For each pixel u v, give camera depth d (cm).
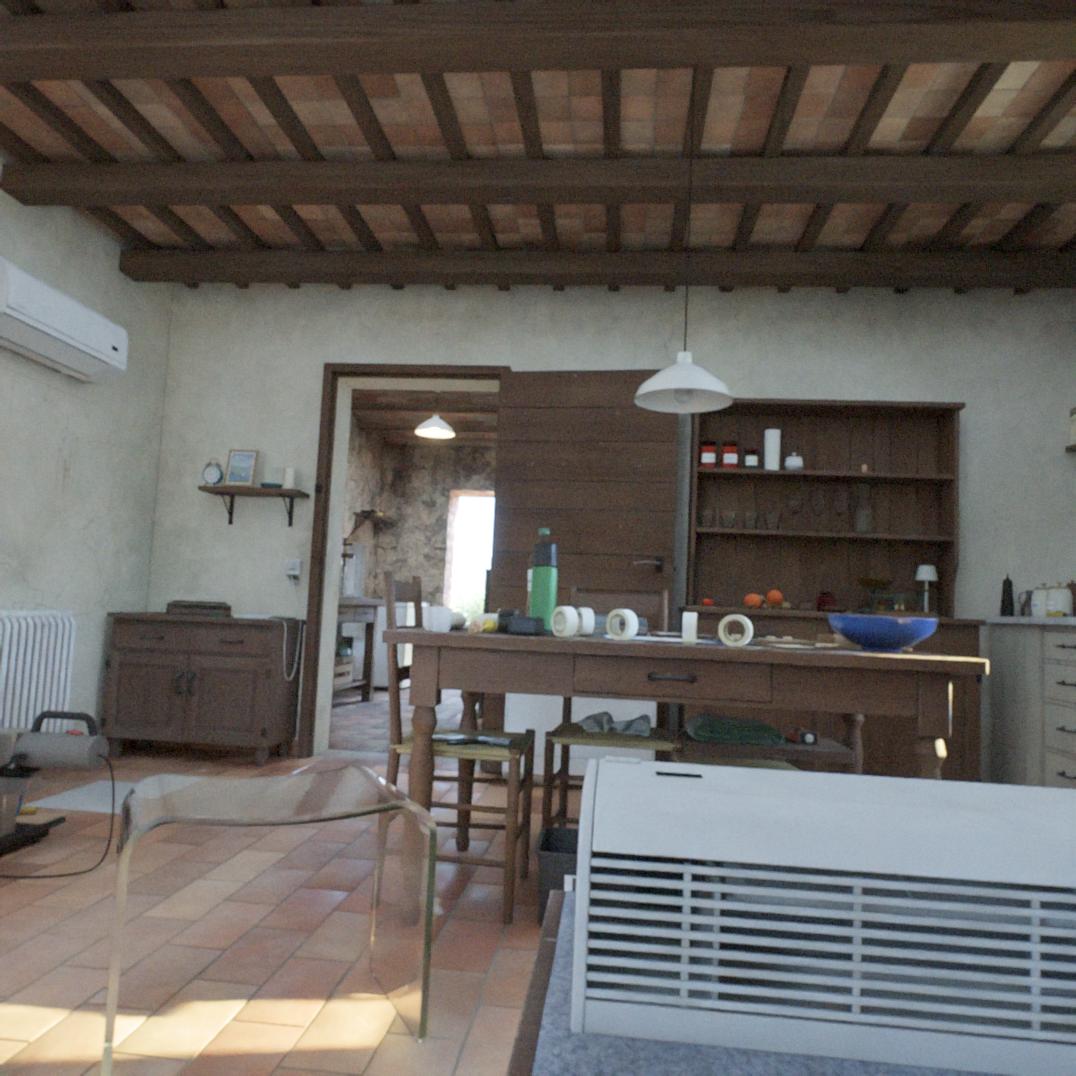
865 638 226.7
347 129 316.5
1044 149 308.3
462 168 323.6
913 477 405.1
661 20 232.9
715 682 212.5
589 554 421.1
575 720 388.2
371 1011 170.9
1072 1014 79.7
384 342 460.6
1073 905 76.5
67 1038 155.3
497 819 330.5
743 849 76.2
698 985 74.9
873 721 377.3
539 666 217.7
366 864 266.3
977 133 300.2
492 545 441.0
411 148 327.6
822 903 76.6
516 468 431.0
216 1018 165.2
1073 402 421.7
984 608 417.6
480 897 241.0
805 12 229.0
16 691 345.8
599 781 86.1
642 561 408.0
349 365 452.4
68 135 320.1
